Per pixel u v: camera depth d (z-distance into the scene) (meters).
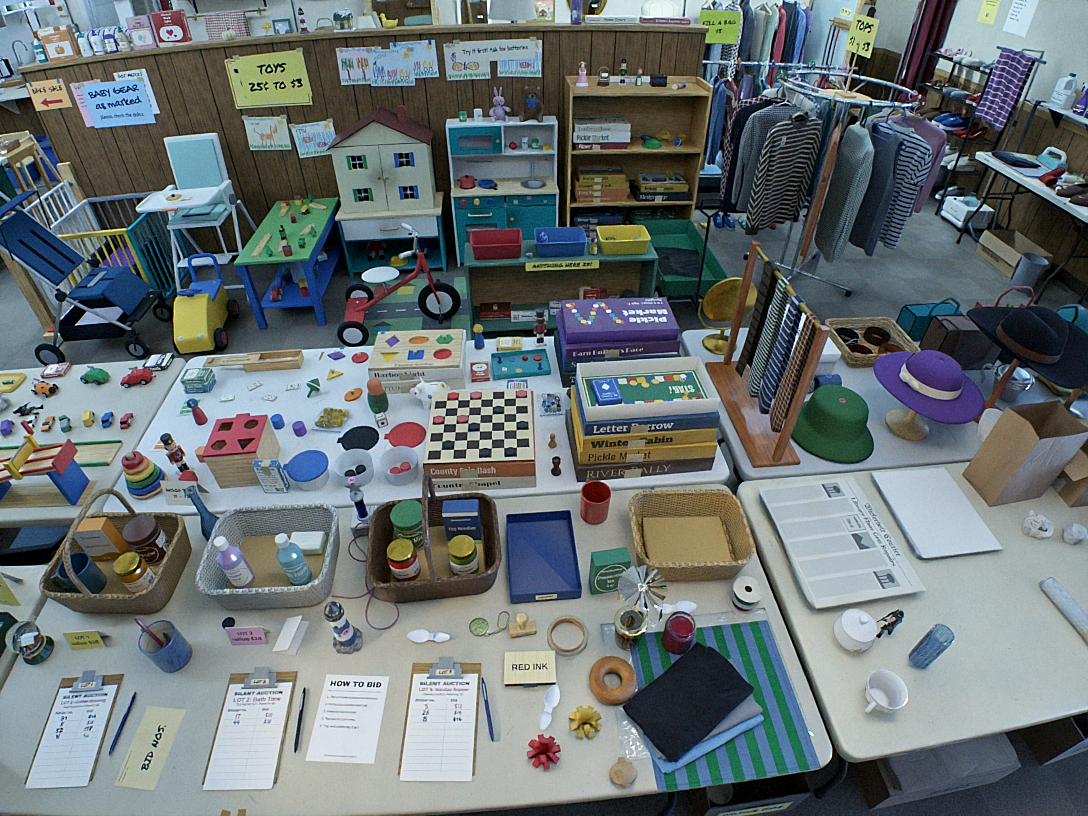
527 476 1.606
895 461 1.717
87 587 1.288
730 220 4.653
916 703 1.174
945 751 1.597
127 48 3.255
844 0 5.063
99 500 1.579
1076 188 3.522
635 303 2.001
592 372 1.676
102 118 3.459
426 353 1.940
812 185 3.759
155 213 3.620
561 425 1.832
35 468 1.458
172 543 1.351
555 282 3.503
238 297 3.845
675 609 1.348
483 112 3.737
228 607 1.322
